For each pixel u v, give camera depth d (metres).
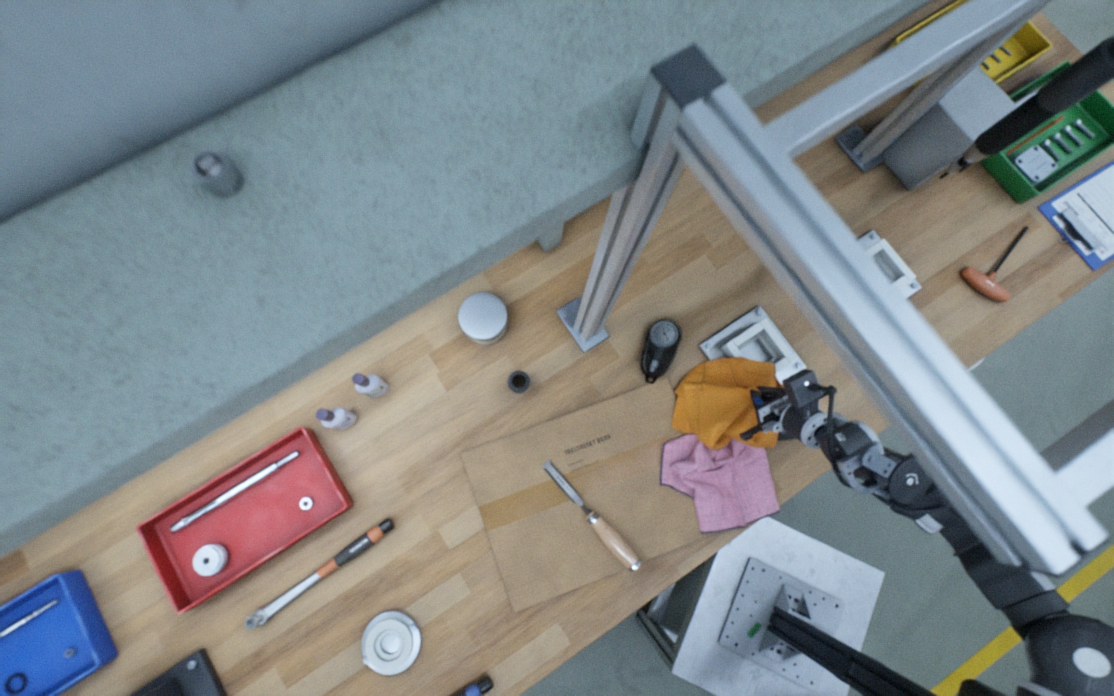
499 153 0.443
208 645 0.920
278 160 0.437
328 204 0.430
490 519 0.970
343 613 0.935
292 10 0.415
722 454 0.990
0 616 0.914
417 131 0.446
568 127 0.449
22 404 0.392
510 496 0.980
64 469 0.382
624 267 0.709
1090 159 1.104
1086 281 1.095
